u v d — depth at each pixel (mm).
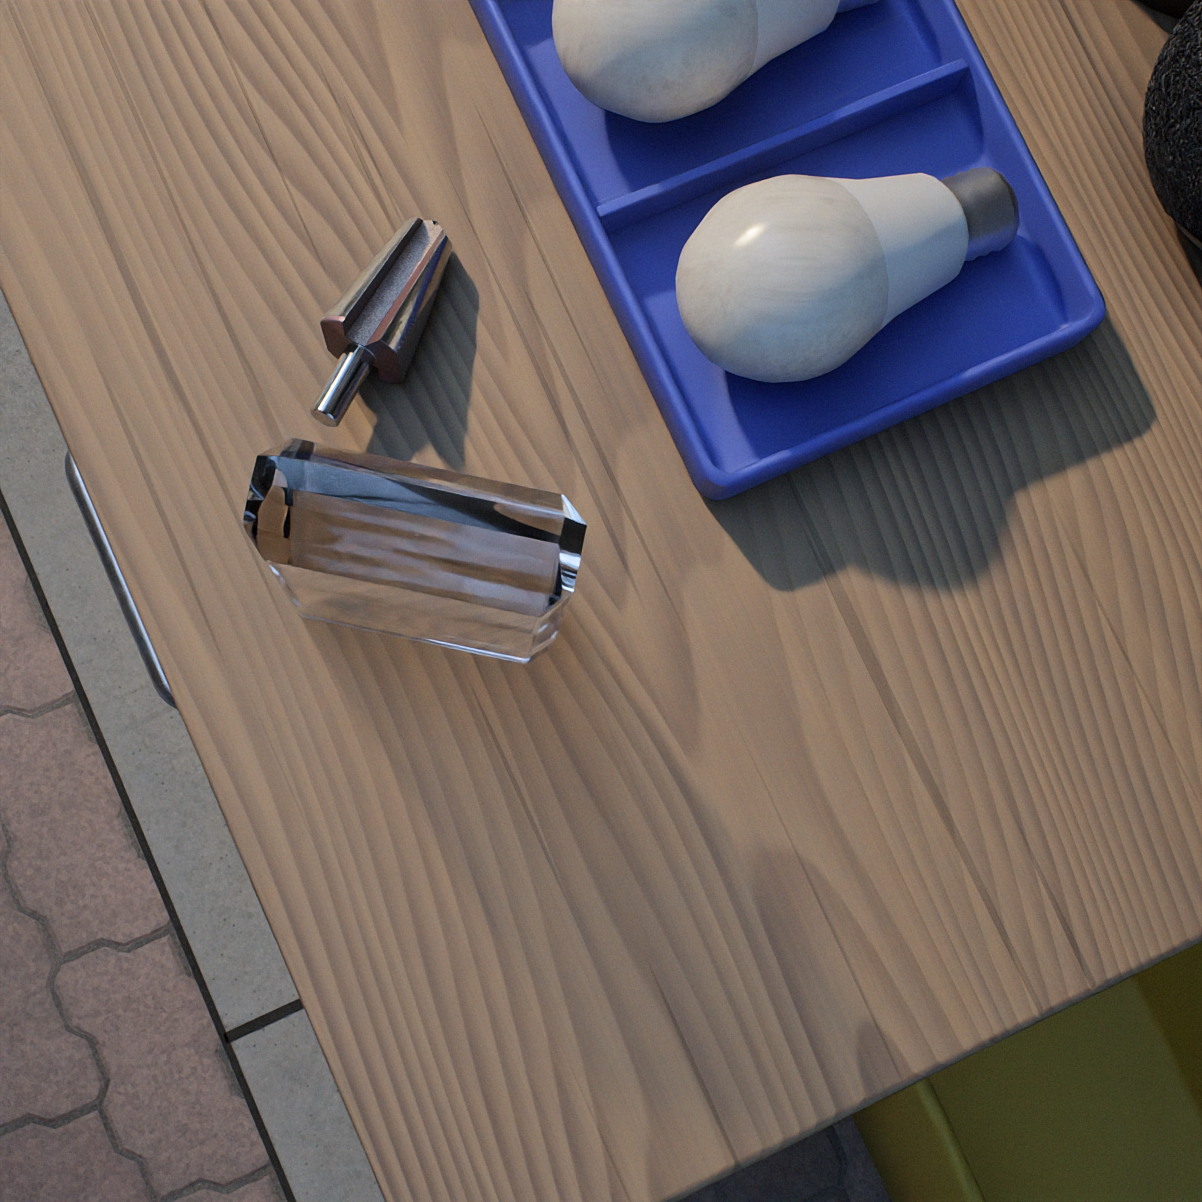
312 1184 1318
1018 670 519
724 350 484
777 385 523
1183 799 516
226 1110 1322
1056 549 526
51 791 1350
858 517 523
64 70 526
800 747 510
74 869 1342
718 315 478
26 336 513
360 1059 487
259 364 516
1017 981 504
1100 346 537
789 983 499
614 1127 489
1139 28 555
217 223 522
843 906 504
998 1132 1323
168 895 1343
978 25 551
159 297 517
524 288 526
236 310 518
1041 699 518
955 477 527
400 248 510
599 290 528
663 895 500
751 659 513
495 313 524
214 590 505
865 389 525
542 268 528
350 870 495
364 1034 488
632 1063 492
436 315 523
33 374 1401
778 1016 497
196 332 516
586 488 518
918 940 504
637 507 518
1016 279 534
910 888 506
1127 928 509
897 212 489
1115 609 524
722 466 518
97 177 522
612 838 502
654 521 518
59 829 1346
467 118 533
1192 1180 1328
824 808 508
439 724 503
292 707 501
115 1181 1308
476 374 521
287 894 492
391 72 534
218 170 525
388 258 504
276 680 502
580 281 528
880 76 542
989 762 514
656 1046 493
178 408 512
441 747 502
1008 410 531
